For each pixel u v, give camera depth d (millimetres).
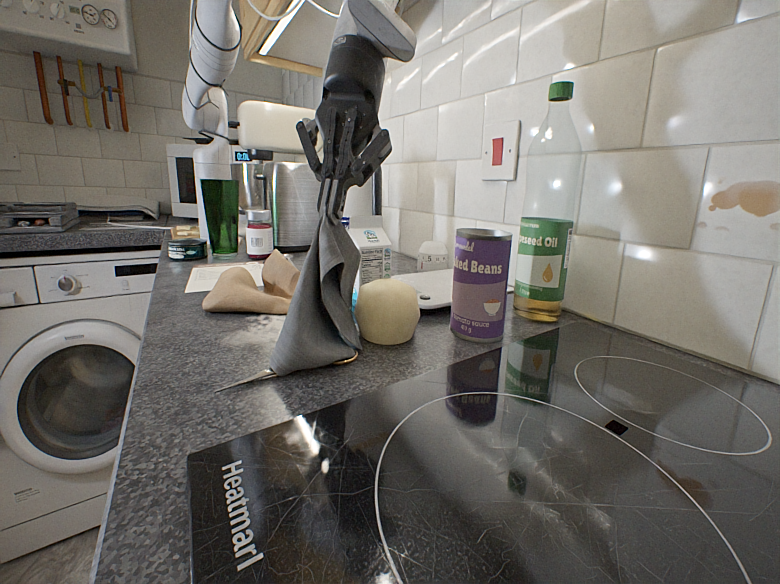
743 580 169
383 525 188
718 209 399
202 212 933
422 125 857
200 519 187
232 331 438
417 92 864
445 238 818
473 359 377
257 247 822
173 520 194
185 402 296
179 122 1672
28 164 1412
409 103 896
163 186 1681
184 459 236
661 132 439
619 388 333
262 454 233
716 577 170
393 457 236
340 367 364
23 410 1103
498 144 645
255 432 254
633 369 371
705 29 396
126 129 1527
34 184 1433
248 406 295
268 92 1876
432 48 802
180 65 1640
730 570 173
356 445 245
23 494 1160
